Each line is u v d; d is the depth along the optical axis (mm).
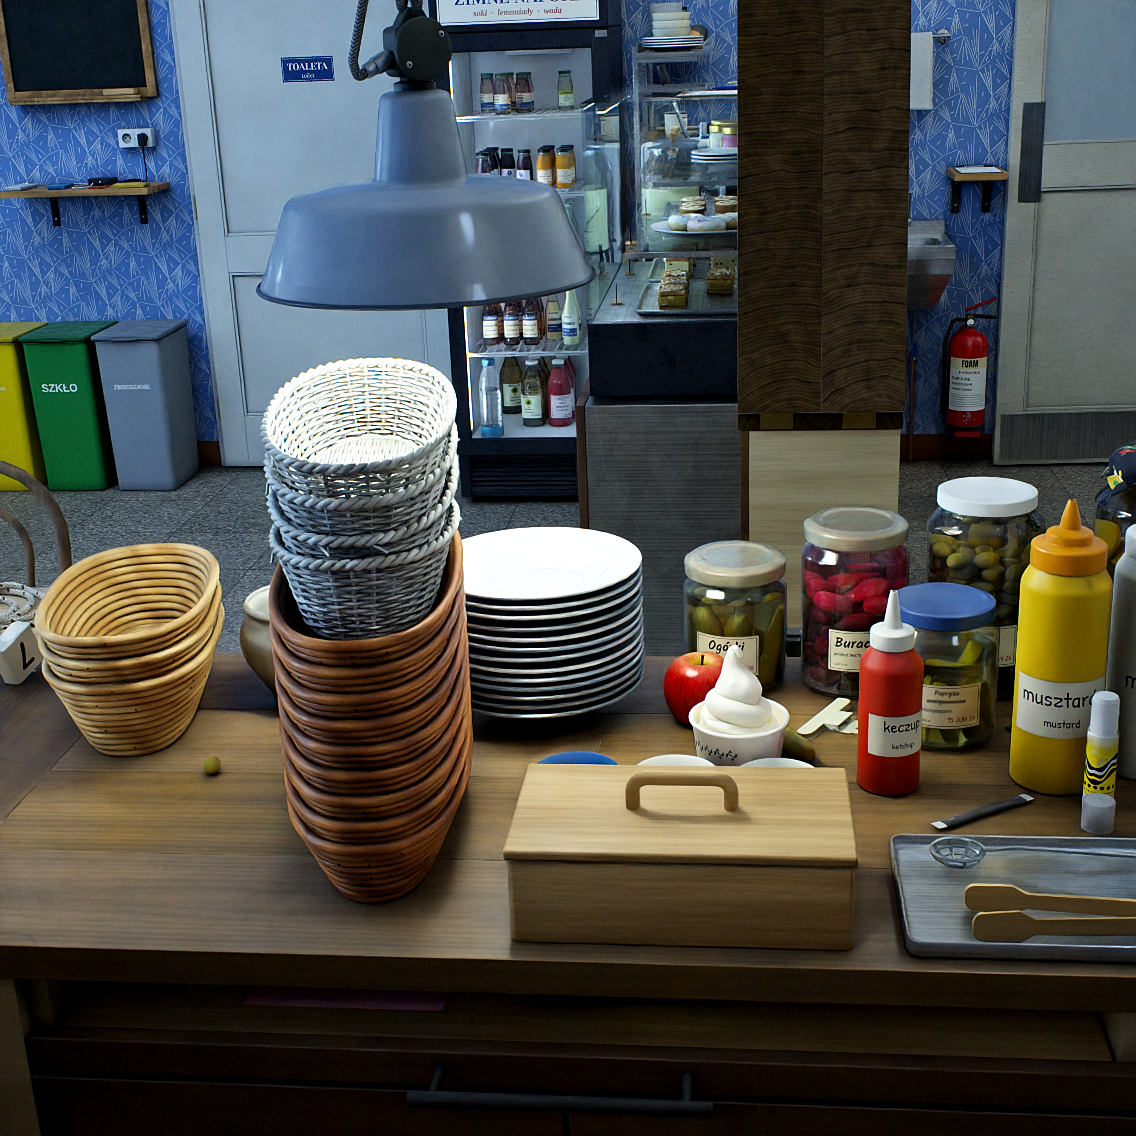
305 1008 1330
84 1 5890
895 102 2723
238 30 5842
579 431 3368
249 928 1278
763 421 2873
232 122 5957
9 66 5992
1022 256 5743
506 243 1325
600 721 1632
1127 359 5868
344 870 1278
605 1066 1248
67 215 6185
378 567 1228
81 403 6043
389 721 1228
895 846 1351
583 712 1573
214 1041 1284
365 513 1217
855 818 1415
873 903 1279
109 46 5936
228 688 1751
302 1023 1310
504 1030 1290
